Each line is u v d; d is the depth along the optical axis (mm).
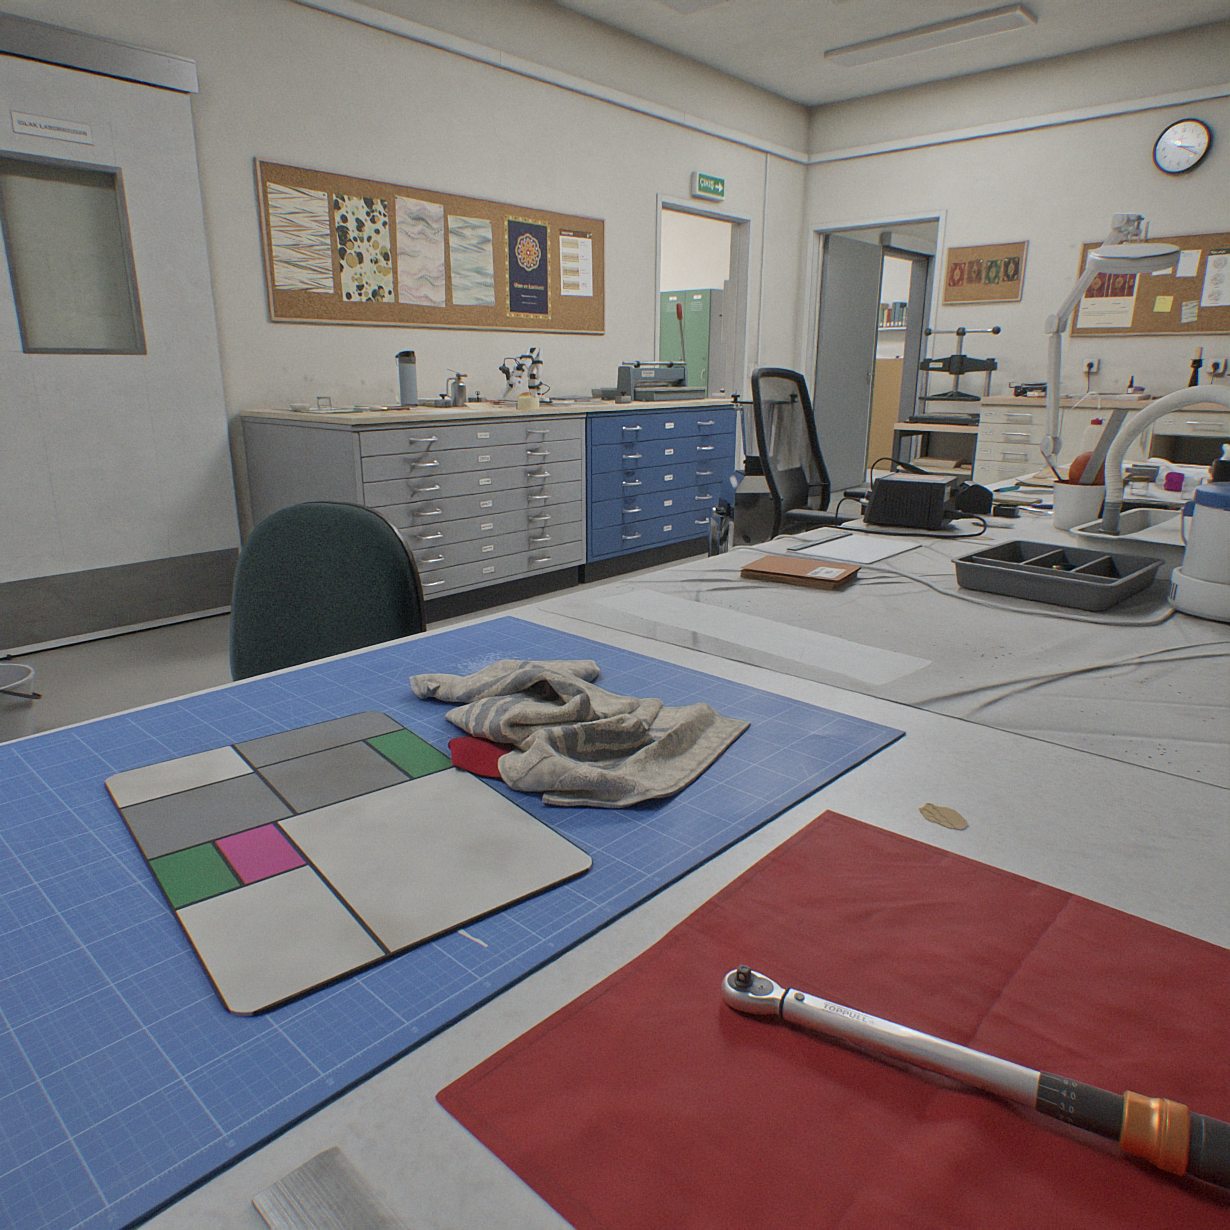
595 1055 461
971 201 6144
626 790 713
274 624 1457
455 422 3732
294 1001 496
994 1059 431
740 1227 369
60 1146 404
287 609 1442
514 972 520
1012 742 846
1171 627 1216
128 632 3745
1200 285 5368
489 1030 479
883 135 6451
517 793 737
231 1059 454
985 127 5954
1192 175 5295
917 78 6082
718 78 5933
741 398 6824
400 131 4283
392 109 4231
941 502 1888
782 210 6763
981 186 6082
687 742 819
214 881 606
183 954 535
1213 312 5352
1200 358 5085
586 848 653
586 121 5145
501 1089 439
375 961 525
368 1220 369
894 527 1962
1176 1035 475
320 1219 370
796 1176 392
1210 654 1095
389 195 4290
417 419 3579
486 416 3839
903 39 5248
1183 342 5494
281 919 564
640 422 4620
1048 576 1310
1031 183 5875
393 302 4415
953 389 6178
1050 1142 410
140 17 3391
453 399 4225
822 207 6870
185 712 907
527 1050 464
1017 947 547
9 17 3023
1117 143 5512
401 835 665
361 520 1377
